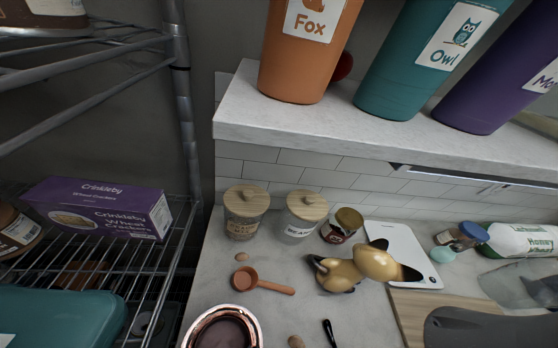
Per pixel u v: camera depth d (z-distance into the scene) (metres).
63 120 0.114
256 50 0.296
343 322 0.425
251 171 0.491
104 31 0.273
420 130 0.194
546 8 0.154
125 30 0.273
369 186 0.555
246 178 0.511
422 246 0.630
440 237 0.635
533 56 0.164
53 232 0.727
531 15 0.162
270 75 0.168
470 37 0.144
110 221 0.355
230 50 0.295
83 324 0.245
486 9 0.131
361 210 0.657
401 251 0.579
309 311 0.429
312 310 0.431
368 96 0.194
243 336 0.374
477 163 0.172
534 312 0.528
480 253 0.655
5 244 0.321
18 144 0.093
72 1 0.146
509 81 0.178
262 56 0.169
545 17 0.155
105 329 0.253
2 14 0.119
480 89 0.193
